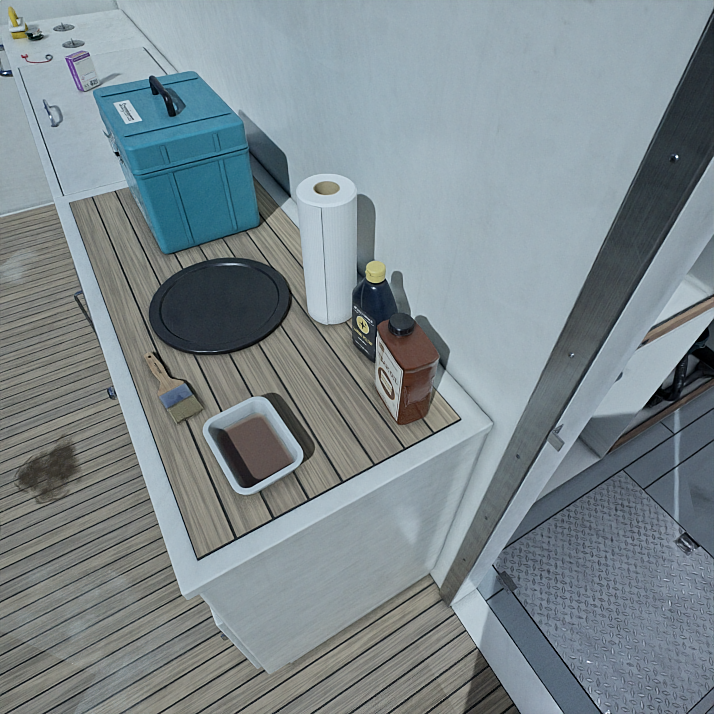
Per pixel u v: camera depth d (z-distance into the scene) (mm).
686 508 1695
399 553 1143
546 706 1326
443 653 1406
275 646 1129
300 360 939
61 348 2160
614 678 1369
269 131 1281
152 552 1586
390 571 1216
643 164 443
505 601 1497
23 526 1640
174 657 1395
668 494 1729
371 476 788
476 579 1382
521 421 766
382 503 850
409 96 717
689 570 1560
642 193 454
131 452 1825
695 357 2133
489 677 1369
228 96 1471
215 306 1024
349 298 966
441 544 1309
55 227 2751
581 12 451
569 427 758
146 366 927
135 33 2197
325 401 877
